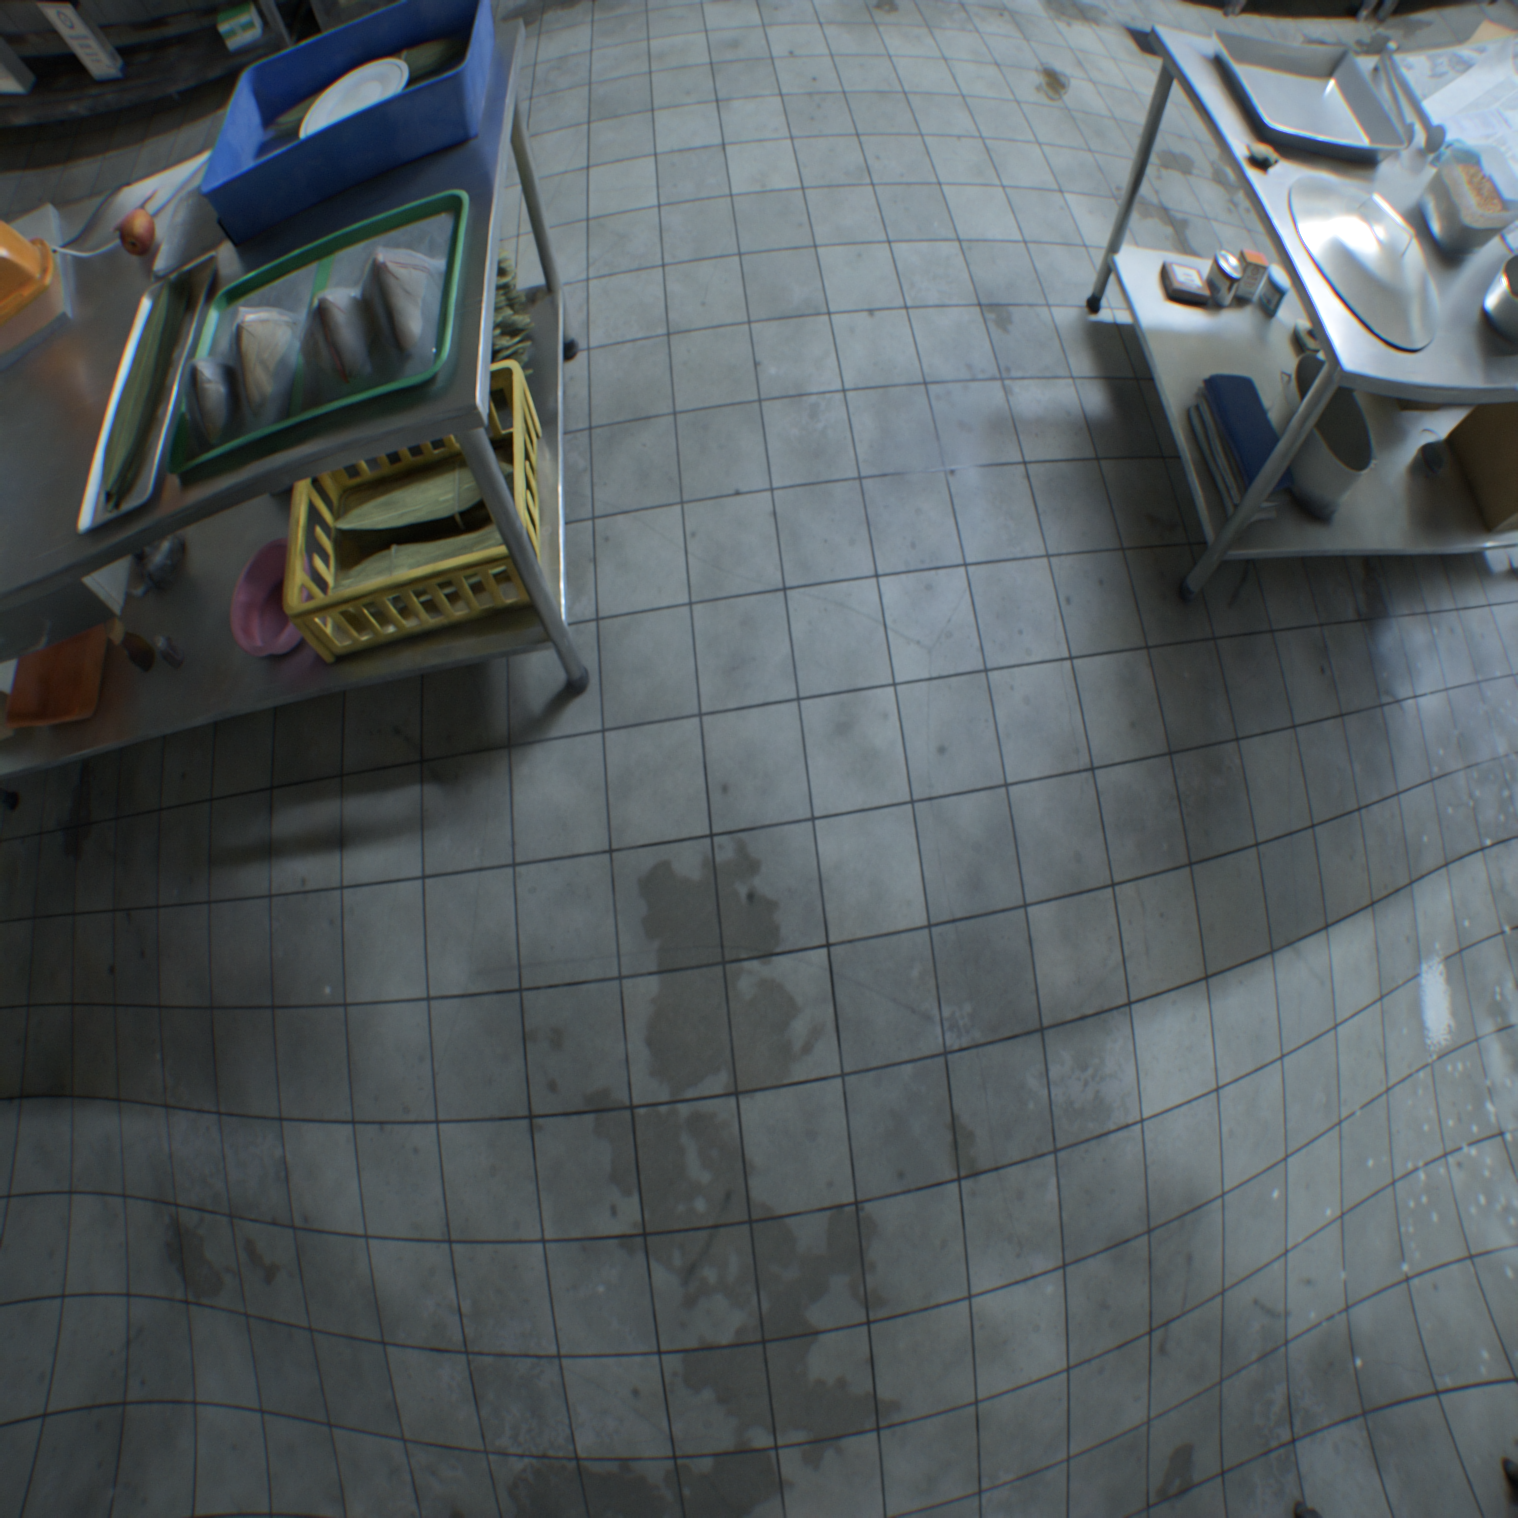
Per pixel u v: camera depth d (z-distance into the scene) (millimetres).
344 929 1578
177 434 914
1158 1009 1515
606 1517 1266
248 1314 1345
